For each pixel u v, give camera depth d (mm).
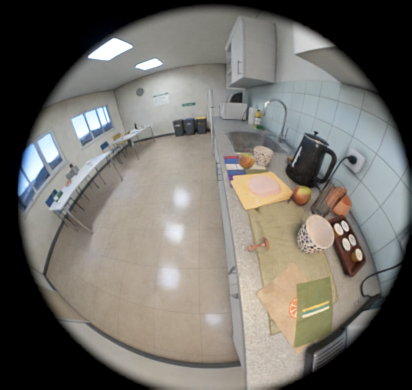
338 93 200
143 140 4109
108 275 857
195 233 1295
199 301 809
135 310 666
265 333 133
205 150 2782
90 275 782
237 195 411
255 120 1114
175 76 2414
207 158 2473
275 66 538
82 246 1029
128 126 3484
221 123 1280
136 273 942
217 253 1133
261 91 962
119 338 374
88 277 754
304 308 151
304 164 392
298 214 342
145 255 1094
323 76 218
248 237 303
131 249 1126
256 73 633
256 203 361
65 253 845
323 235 239
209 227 1345
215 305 783
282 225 319
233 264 568
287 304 171
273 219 336
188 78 2543
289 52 294
